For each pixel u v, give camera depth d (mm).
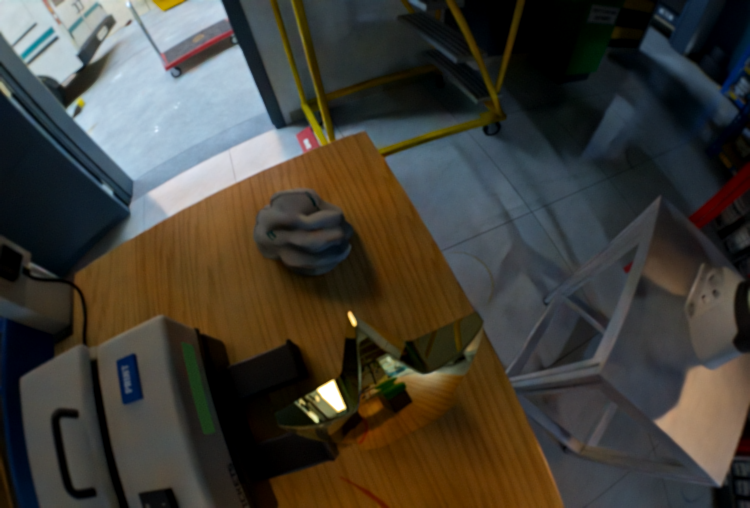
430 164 1411
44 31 1554
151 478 152
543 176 1329
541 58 1605
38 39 1572
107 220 1452
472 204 1306
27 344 264
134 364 180
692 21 1426
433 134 1277
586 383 436
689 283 398
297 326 292
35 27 1438
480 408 246
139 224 1498
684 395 330
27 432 153
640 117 1458
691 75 1711
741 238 499
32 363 262
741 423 268
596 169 1320
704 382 326
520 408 241
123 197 1512
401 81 1631
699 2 1168
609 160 1336
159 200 1542
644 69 1701
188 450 160
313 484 236
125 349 189
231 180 1515
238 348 290
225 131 1686
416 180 1382
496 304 1132
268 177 367
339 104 1639
